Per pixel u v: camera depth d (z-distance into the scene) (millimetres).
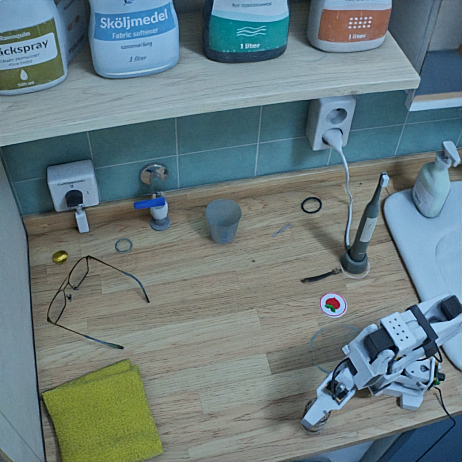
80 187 1034
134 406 934
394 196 1201
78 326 1038
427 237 1143
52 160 1025
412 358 855
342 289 1094
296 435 935
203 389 978
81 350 1012
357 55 803
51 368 990
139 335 1032
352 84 767
